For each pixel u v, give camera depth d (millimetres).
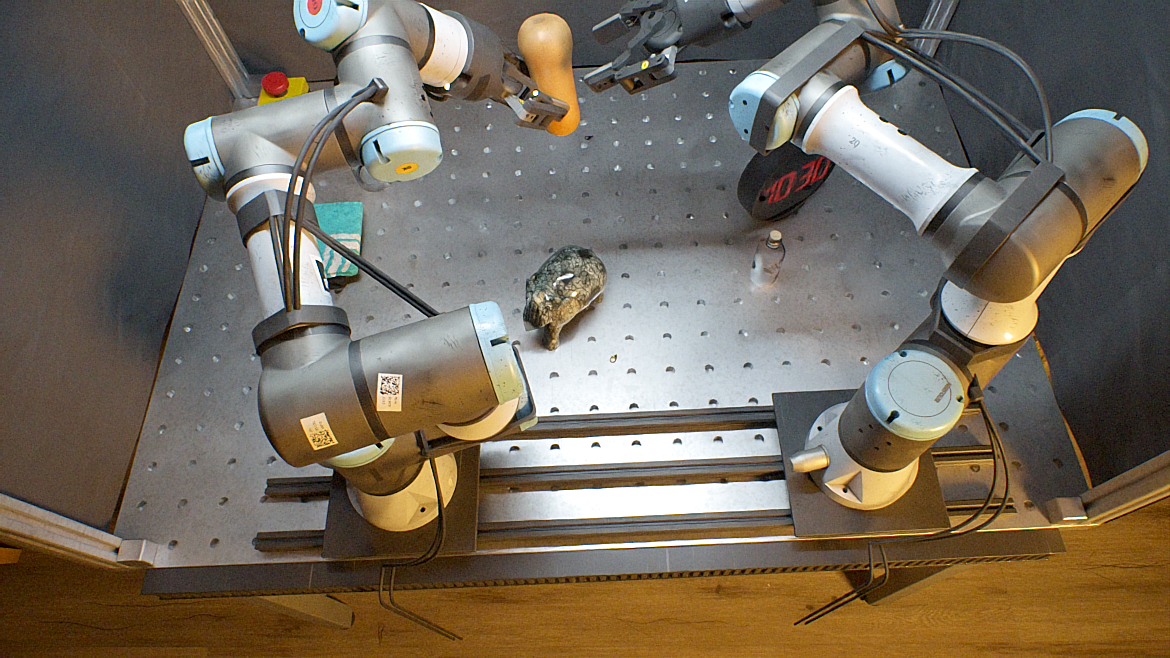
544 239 1072
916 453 725
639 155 1145
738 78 1221
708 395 944
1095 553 1558
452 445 705
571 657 1492
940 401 683
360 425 480
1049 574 1540
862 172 573
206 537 874
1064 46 879
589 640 1507
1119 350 807
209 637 1531
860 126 566
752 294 1015
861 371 953
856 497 825
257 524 880
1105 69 806
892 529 828
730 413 913
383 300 1029
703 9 651
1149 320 761
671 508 874
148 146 990
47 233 805
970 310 697
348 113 539
